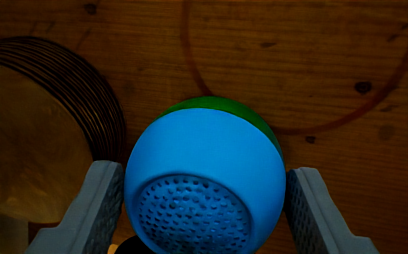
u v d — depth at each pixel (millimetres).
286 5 142
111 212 126
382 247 197
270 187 124
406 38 139
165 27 157
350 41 144
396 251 197
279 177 130
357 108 158
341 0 137
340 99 158
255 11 146
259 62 156
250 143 125
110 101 174
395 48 142
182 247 131
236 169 117
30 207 181
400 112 155
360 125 162
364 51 145
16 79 141
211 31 153
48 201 176
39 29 170
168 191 121
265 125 143
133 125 188
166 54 163
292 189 137
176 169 116
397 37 140
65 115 146
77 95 156
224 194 117
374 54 145
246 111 141
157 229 130
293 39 148
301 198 127
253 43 152
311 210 117
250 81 162
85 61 171
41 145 157
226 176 115
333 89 156
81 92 158
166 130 127
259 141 129
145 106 180
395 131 160
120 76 174
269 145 133
